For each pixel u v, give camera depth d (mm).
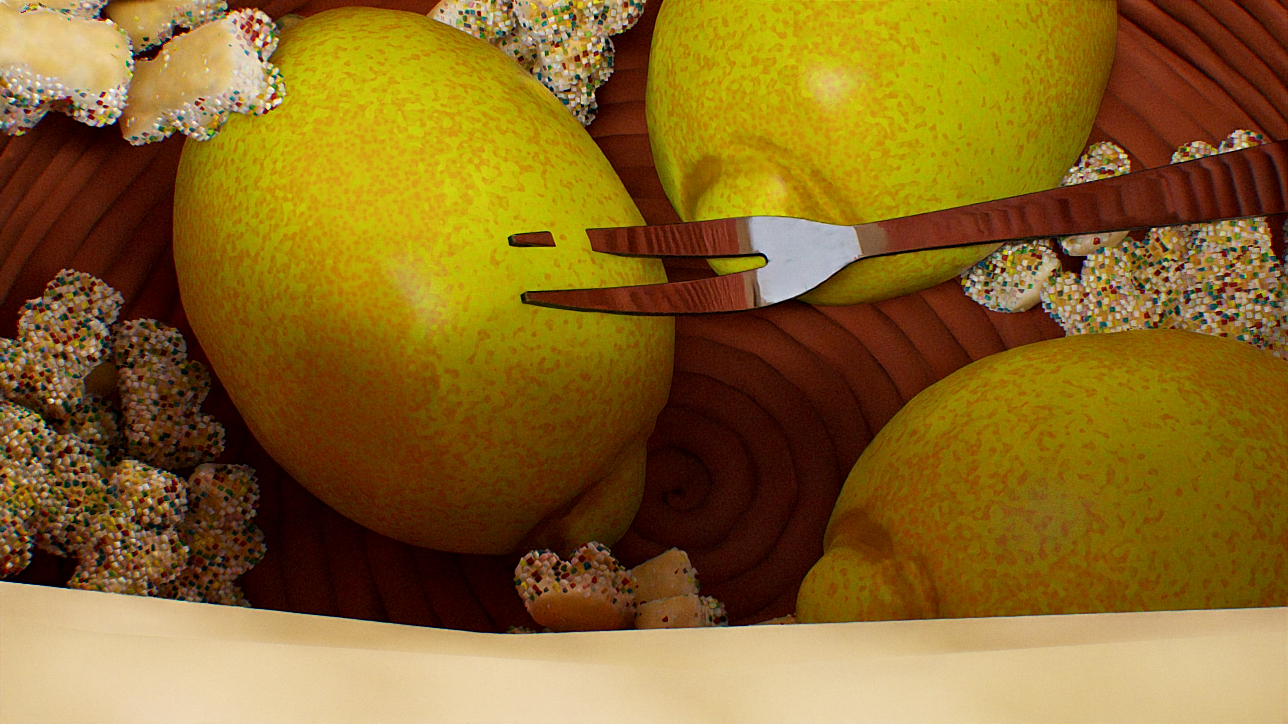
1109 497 334
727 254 384
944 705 60
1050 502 335
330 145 363
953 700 60
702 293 380
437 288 359
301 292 362
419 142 364
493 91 375
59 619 62
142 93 372
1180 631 63
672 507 420
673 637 63
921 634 63
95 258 443
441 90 370
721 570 413
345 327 360
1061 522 333
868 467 360
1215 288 397
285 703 60
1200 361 353
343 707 60
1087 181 422
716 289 381
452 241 360
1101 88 419
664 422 426
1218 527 335
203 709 60
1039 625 63
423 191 361
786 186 390
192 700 60
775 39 386
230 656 61
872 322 436
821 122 384
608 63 421
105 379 405
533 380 364
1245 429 344
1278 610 64
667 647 62
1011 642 62
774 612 409
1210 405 345
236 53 363
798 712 60
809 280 386
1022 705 60
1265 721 60
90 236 446
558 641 63
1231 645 61
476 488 370
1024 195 398
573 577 355
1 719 60
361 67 371
